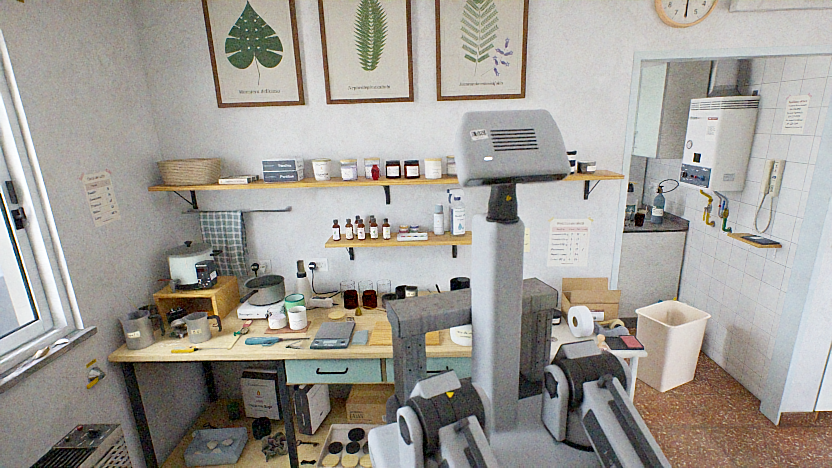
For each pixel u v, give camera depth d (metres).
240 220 2.136
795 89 2.370
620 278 3.510
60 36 1.551
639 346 1.863
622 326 1.971
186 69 1.998
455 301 1.017
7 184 1.413
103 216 1.732
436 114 2.031
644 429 0.805
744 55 1.926
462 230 2.067
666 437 2.396
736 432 2.417
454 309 0.977
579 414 0.892
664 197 3.729
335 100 2.000
